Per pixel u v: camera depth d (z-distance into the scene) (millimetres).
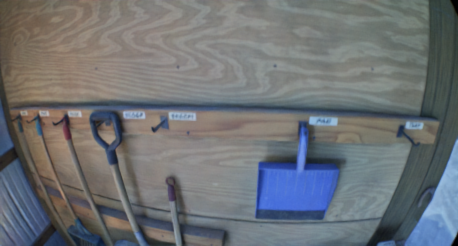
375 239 819
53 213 1297
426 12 426
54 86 800
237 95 676
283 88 641
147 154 830
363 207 756
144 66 691
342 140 626
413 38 480
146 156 835
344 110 628
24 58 779
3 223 910
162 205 932
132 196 952
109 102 771
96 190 1003
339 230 823
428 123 532
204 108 686
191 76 678
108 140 845
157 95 724
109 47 684
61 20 669
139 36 653
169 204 920
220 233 903
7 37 752
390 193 708
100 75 734
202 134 704
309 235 859
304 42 576
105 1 618
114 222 992
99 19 648
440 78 493
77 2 630
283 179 688
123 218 971
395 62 529
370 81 574
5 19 709
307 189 680
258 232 895
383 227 782
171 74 686
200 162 797
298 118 627
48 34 703
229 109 669
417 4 428
